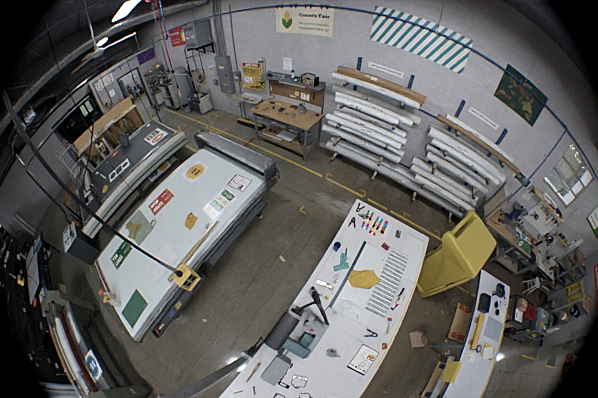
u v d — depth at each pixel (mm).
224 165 2904
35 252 1439
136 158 3211
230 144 2774
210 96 5372
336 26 2280
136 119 4839
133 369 1574
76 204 2631
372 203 3654
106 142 3955
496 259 2630
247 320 2433
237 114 5097
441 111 2370
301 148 4215
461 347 1428
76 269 2350
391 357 2063
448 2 1059
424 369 1847
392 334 1630
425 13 1403
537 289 2073
